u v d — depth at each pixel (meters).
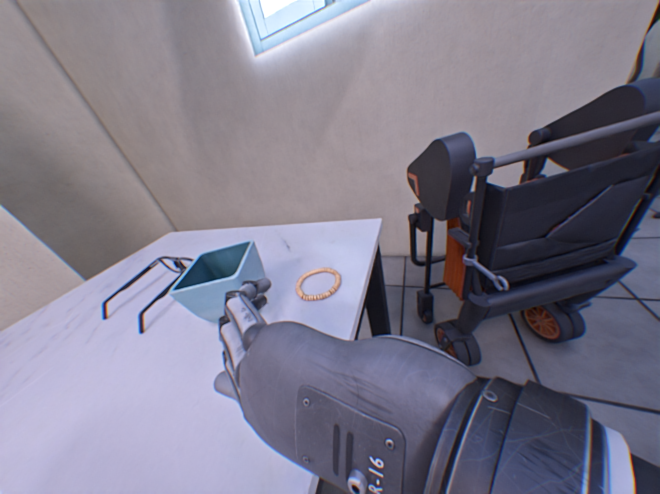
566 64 0.762
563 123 0.604
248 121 1.261
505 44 0.781
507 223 0.481
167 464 0.181
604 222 0.486
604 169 0.440
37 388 0.290
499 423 0.053
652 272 0.940
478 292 0.584
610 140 0.521
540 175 0.714
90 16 1.208
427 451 0.062
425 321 0.970
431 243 0.792
